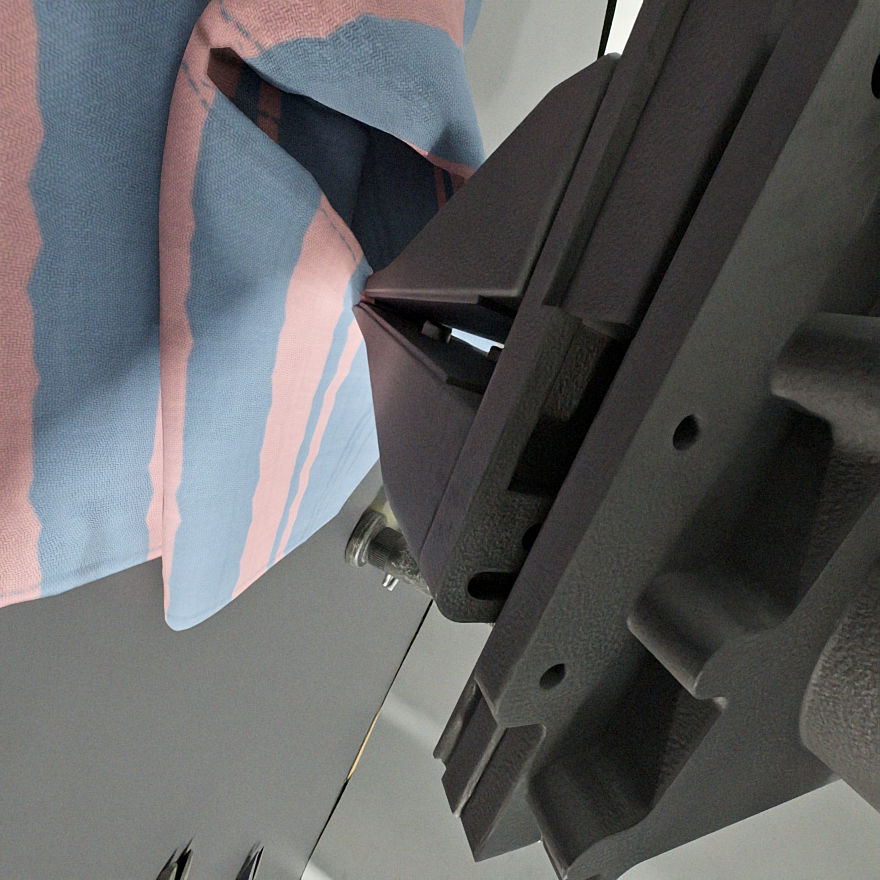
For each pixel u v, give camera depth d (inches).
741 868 18.84
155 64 2.44
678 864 19.01
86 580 3.37
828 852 18.89
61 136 2.21
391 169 4.00
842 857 18.76
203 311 2.94
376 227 4.18
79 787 4.31
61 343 2.57
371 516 8.81
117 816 5.09
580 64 10.32
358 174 3.67
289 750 10.46
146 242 2.79
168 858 6.75
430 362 2.05
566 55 9.14
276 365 3.75
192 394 3.14
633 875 19.08
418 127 2.87
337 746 15.83
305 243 3.13
